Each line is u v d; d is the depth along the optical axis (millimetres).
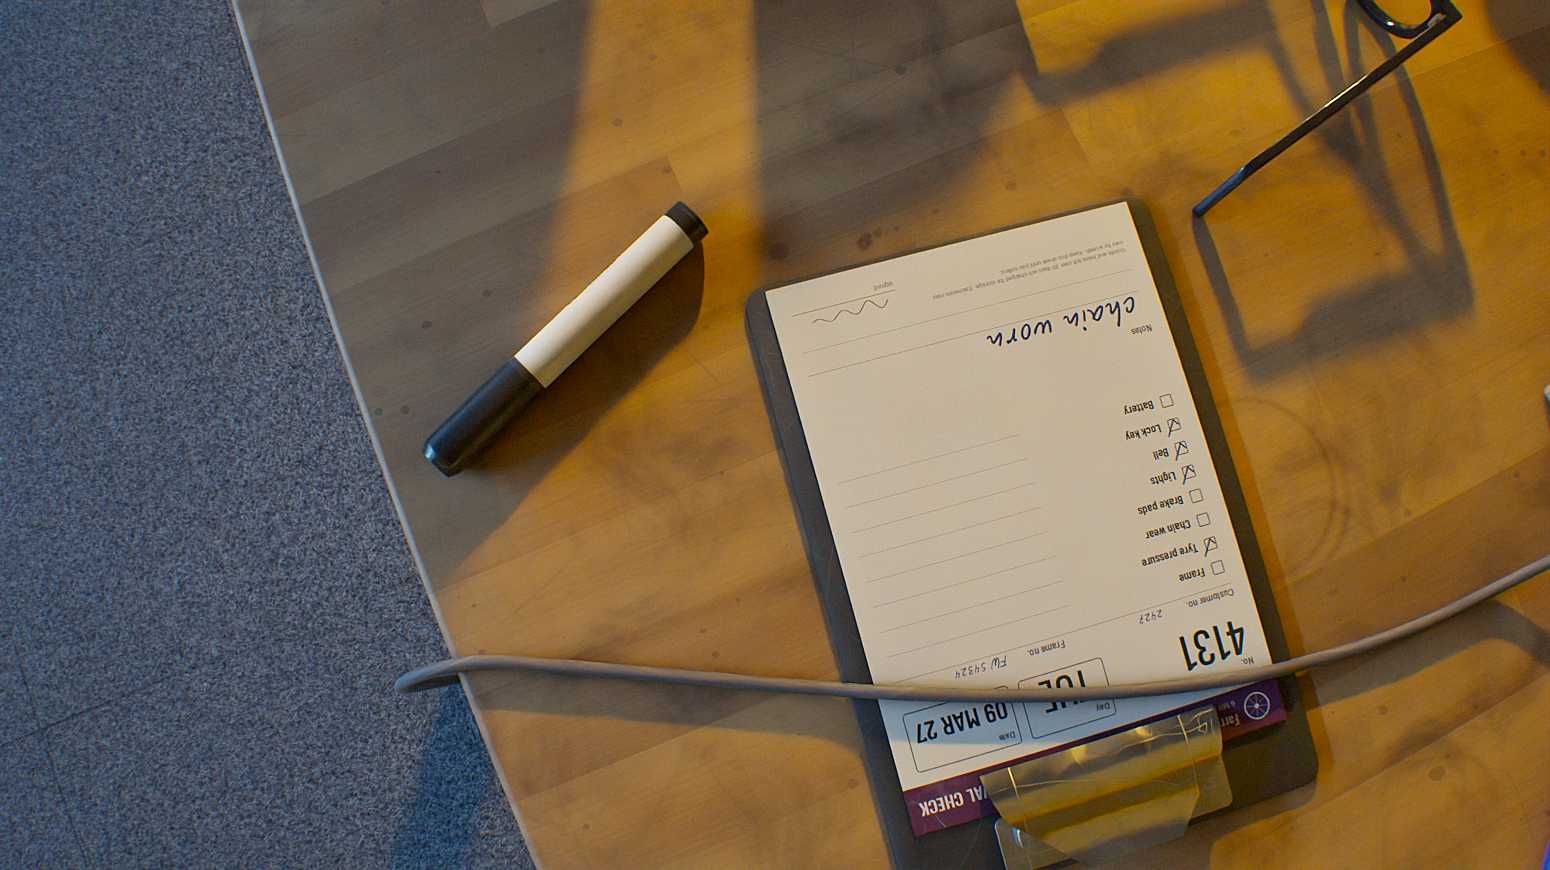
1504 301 438
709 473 429
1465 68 456
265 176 1300
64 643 1207
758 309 436
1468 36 459
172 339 1267
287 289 1275
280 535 1227
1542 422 429
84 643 1207
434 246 445
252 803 1176
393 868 1164
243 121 1313
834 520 421
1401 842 401
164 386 1257
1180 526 419
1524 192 446
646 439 431
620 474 429
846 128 452
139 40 1336
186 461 1242
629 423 432
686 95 455
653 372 435
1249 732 407
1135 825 391
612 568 423
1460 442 428
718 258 443
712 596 421
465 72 458
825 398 429
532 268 443
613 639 419
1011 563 418
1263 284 439
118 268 1283
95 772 1182
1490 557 420
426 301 441
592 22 461
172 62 1329
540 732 413
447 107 455
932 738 407
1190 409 427
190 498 1235
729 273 442
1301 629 416
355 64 459
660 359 436
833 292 436
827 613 419
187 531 1228
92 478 1240
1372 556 420
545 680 416
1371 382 432
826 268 442
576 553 424
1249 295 439
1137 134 451
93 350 1266
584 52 459
